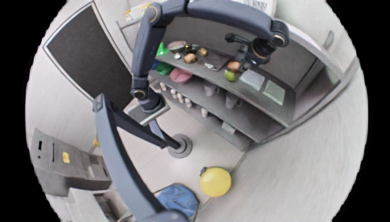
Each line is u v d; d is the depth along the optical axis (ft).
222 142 4.453
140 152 4.565
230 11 0.383
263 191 1.150
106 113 0.402
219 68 2.021
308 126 0.965
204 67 2.166
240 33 1.684
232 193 2.164
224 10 0.389
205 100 3.320
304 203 0.321
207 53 2.269
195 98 3.399
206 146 4.452
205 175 2.534
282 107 1.507
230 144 4.364
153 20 0.535
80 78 2.573
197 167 4.053
